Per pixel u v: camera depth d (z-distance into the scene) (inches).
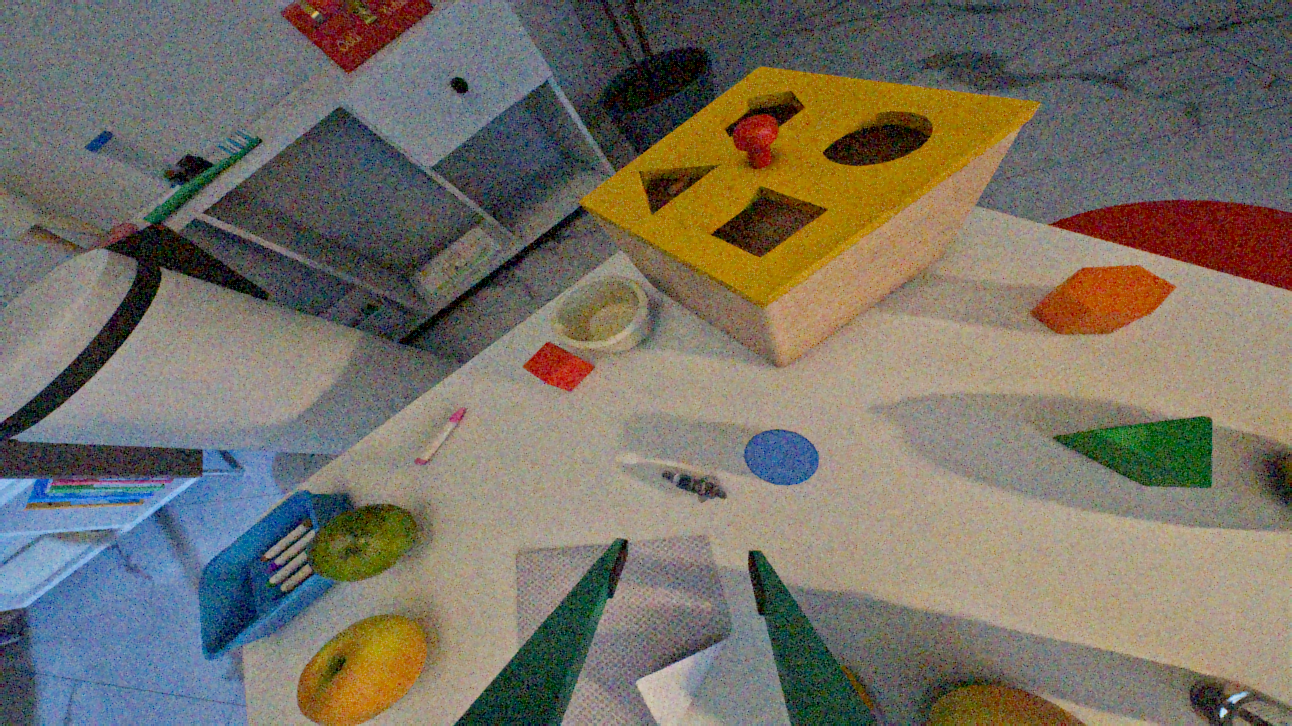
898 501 8.95
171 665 40.63
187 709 37.33
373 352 30.07
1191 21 31.71
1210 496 7.26
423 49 28.45
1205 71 29.52
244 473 51.18
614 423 12.56
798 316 8.44
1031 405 8.85
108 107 30.30
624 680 9.28
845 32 47.03
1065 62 34.24
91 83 29.08
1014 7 39.17
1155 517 7.40
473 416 14.94
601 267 16.08
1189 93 29.22
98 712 41.40
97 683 43.45
